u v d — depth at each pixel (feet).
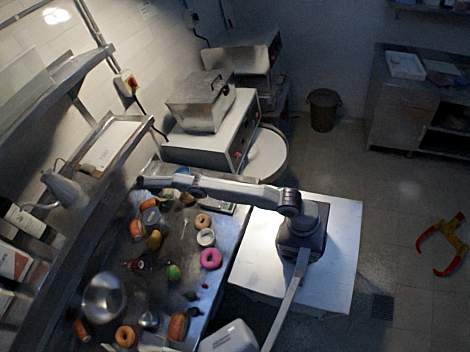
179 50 4.698
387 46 5.548
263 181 4.754
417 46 5.117
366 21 5.305
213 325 5.022
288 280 2.844
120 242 3.769
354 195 6.292
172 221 3.811
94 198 2.404
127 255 3.573
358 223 3.064
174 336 2.480
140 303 3.001
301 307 4.266
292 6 5.842
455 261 4.066
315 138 8.026
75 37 2.496
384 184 6.223
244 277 3.012
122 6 3.045
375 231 5.468
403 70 4.763
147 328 2.742
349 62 6.608
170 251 3.463
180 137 4.539
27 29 1.866
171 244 3.538
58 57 2.358
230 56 4.960
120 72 3.281
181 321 2.608
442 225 4.709
